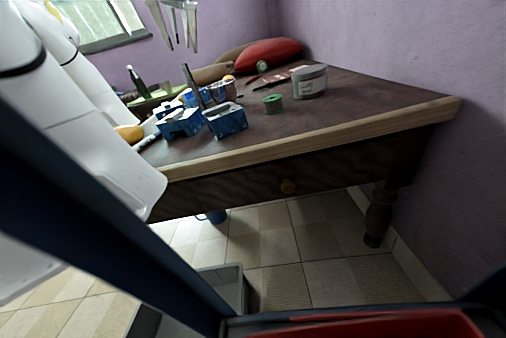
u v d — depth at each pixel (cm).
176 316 21.6
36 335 69.8
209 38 170.4
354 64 58.3
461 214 34.8
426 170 39.8
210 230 86.2
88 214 14.5
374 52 48.3
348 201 79.4
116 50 176.2
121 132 49.9
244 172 38.9
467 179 32.3
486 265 33.1
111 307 69.9
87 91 64.8
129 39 169.2
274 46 101.9
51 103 19.4
